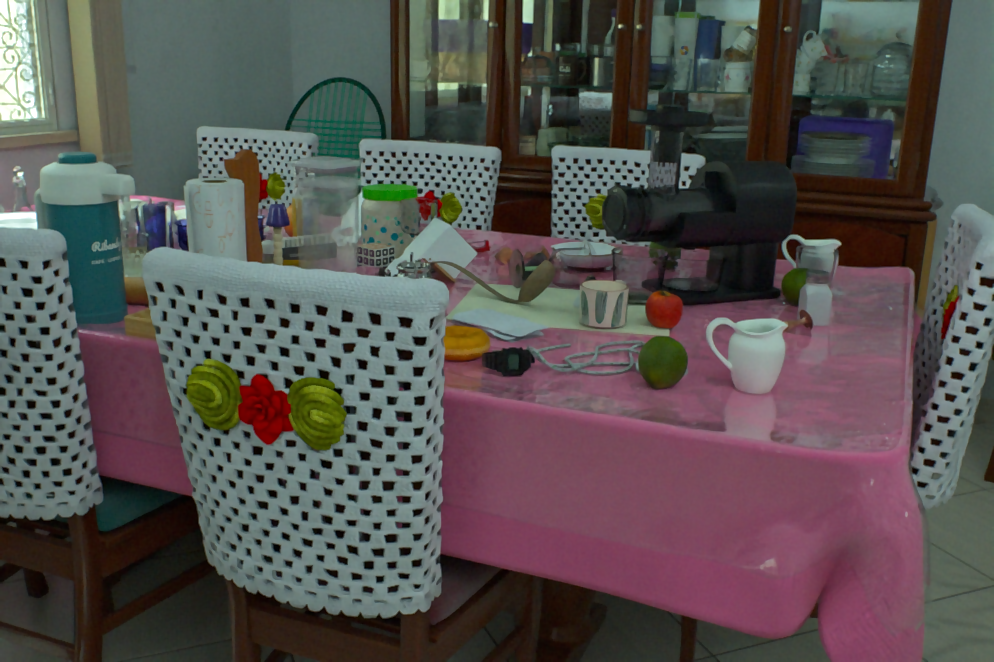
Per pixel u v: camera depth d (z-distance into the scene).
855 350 1.623
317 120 4.039
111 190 1.604
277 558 1.344
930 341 1.897
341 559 1.358
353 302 1.179
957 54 3.259
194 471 1.389
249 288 1.226
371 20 4.038
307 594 1.352
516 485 1.360
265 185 3.121
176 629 2.155
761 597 1.225
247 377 1.272
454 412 1.353
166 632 2.143
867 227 3.022
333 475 1.264
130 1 3.328
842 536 1.177
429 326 1.185
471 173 2.794
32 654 2.056
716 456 1.222
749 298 1.938
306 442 1.254
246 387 1.264
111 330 1.610
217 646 2.098
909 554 1.138
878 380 1.456
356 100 3.976
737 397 1.400
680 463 1.246
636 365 1.510
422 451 1.235
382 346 1.188
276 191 3.101
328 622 1.466
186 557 2.455
